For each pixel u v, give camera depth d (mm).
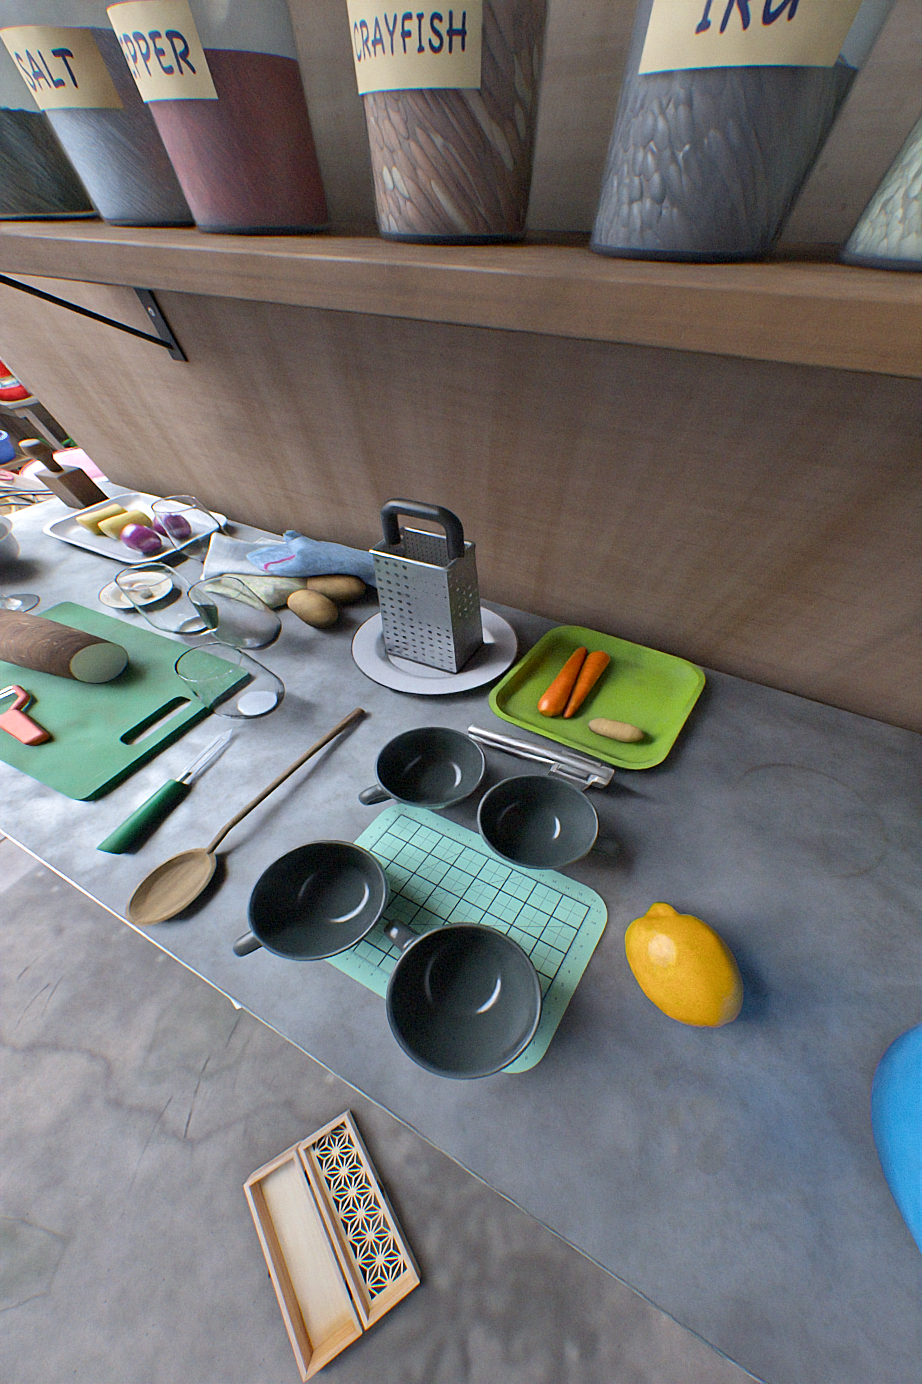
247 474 644
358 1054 299
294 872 350
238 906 359
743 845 393
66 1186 779
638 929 312
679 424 334
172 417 607
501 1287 710
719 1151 270
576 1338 679
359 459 516
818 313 140
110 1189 777
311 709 491
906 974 330
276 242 221
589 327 169
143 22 181
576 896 362
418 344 371
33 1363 663
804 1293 236
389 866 377
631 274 156
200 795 423
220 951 338
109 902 361
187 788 427
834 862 384
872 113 195
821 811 414
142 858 384
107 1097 854
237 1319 689
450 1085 289
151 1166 795
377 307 198
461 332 348
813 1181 262
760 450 325
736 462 339
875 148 201
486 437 417
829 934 347
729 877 375
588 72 218
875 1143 269
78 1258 728
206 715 485
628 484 394
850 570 371
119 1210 761
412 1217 757
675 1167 266
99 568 662
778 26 125
